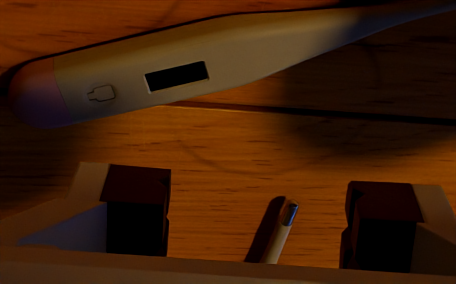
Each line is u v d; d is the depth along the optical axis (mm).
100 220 146
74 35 253
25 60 257
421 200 155
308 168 297
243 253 322
